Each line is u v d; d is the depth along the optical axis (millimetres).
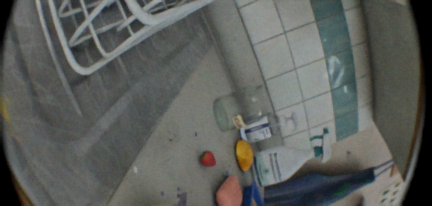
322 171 741
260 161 591
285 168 560
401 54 288
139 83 258
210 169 367
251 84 635
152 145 246
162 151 260
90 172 149
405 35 247
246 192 482
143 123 239
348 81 560
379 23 368
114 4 243
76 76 167
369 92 549
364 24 468
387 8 295
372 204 774
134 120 226
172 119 303
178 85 339
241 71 625
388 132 437
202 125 388
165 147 269
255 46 598
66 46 141
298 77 603
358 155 669
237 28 574
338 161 703
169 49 358
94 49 197
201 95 420
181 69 367
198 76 432
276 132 686
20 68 99
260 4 542
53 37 143
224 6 555
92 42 196
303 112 647
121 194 176
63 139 136
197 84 417
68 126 146
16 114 89
